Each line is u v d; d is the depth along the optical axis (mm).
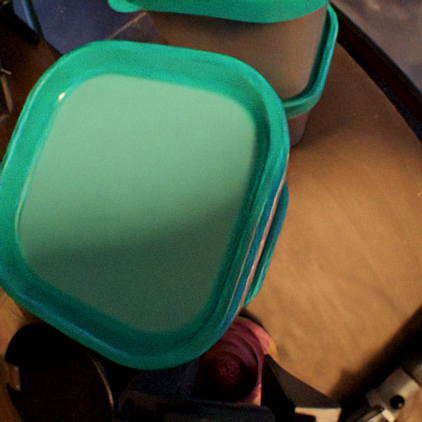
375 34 308
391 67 311
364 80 253
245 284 79
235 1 91
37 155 107
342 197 246
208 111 95
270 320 246
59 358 223
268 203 78
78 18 1440
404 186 236
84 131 104
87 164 102
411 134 239
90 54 98
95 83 106
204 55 86
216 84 95
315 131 257
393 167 240
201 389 200
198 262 90
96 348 82
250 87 85
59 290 98
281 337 242
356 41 341
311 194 252
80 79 107
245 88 88
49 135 107
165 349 82
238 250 78
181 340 84
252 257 78
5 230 102
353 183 246
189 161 94
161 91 100
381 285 231
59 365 222
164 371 142
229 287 77
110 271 95
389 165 241
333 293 238
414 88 296
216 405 115
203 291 89
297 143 259
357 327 231
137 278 93
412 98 314
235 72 85
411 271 227
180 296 90
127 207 97
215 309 78
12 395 230
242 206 89
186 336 86
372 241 237
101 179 100
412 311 222
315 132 257
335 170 250
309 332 238
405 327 222
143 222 95
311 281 243
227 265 88
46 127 107
